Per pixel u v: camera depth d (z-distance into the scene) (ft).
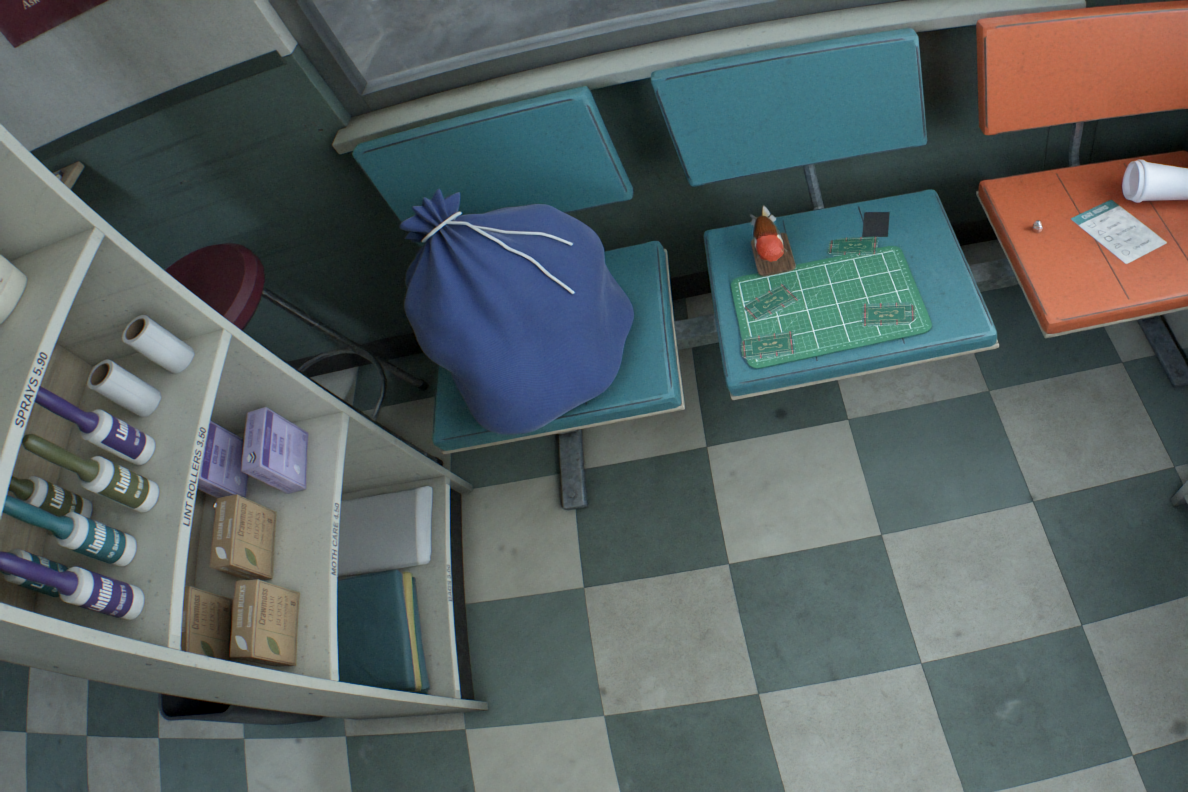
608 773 4.002
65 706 3.682
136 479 2.303
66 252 2.096
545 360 3.633
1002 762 4.105
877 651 4.543
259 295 3.599
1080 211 4.786
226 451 3.424
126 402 2.520
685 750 4.124
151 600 2.127
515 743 4.074
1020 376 5.746
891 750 4.157
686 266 5.874
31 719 3.528
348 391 5.669
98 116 3.008
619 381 4.077
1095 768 4.064
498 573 4.789
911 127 4.433
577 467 5.226
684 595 4.749
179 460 2.518
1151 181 4.606
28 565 1.639
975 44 4.622
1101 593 4.753
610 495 5.174
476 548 4.894
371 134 3.770
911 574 4.854
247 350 3.138
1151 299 4.375
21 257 2.099
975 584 4.809
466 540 4.927
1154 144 5.897
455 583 4.615
